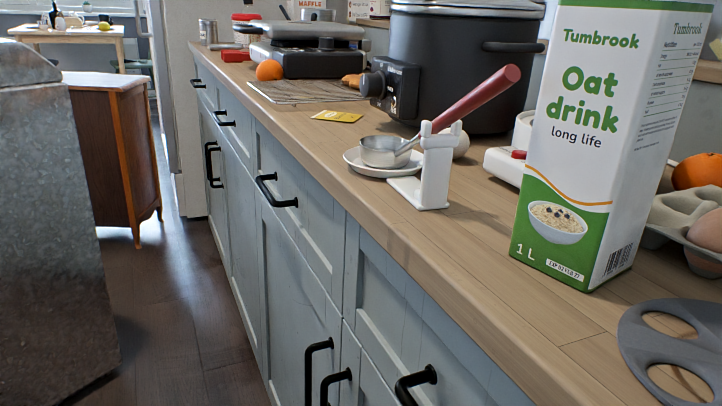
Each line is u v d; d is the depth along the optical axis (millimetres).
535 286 356
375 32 1443
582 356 287
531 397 291
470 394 393
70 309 1269
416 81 683
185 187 2347
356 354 608
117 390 1408
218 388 1432
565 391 265
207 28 1753
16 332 1168
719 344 296
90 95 1895
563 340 300
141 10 4876
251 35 1769
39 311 1202
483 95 372
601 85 307
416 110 703
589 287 347
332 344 689
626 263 375
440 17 646
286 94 907
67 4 4615
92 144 1977
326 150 645
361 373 601
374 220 471
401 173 543
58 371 1287
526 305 333
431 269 382
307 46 1207
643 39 283
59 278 1222
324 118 803
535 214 367
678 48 295
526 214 374
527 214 373
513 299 339
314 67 1104
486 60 655
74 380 1334
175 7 2031
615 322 320
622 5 288
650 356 282
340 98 890
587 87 315
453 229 439
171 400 1383
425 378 424
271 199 770
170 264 2063
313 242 742
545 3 756
